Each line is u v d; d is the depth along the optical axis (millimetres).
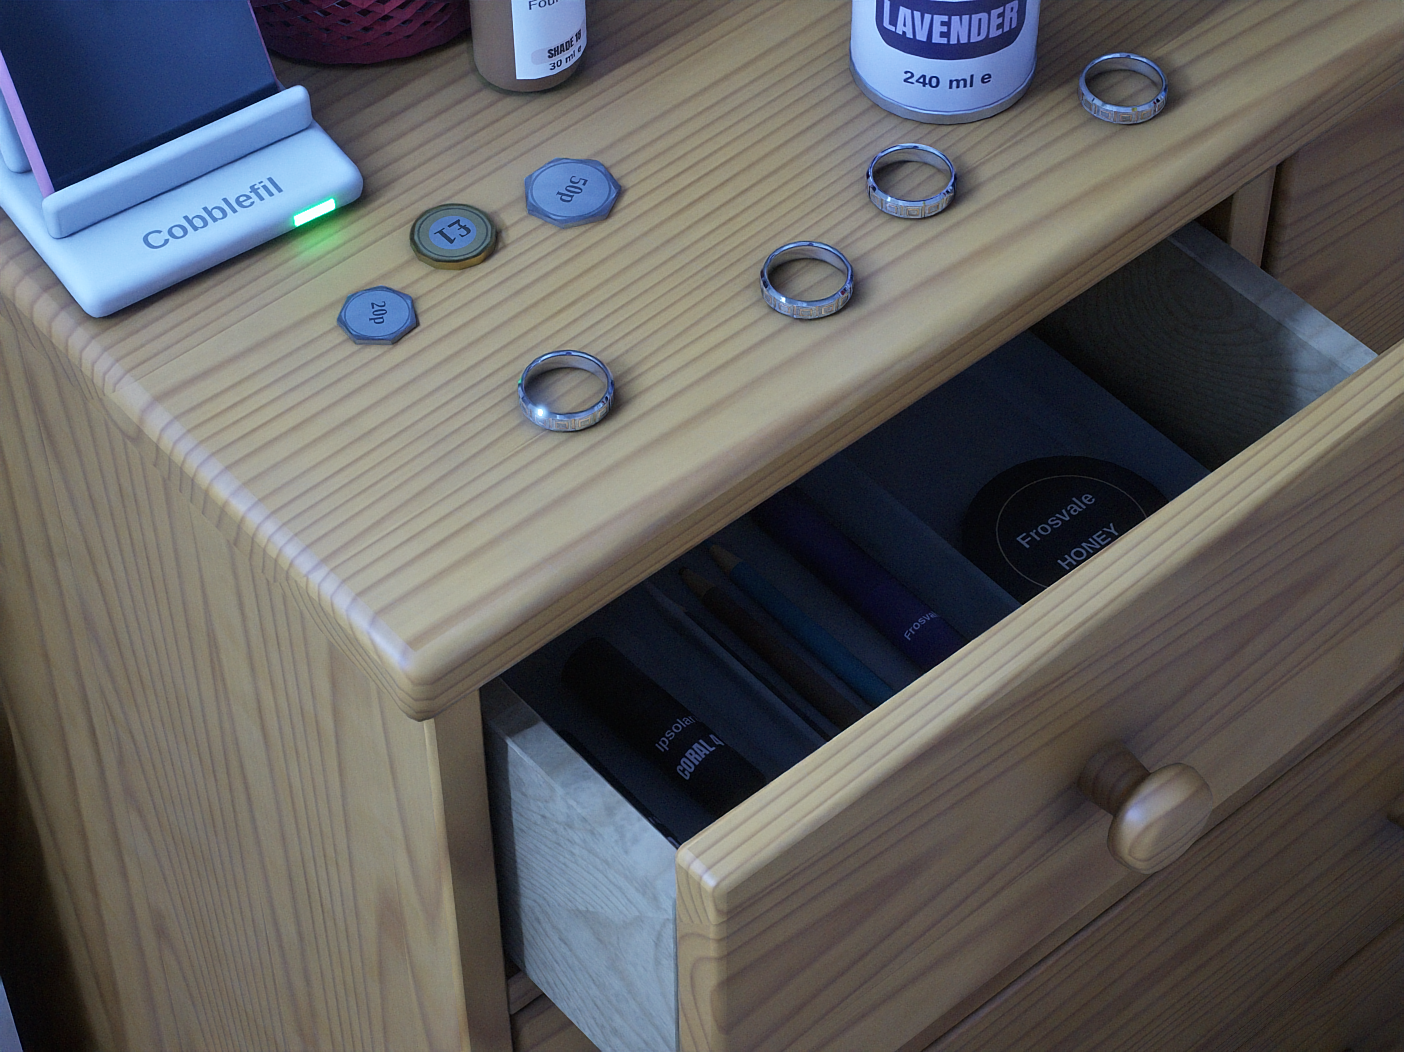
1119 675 919
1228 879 1330
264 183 918
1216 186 949
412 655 828
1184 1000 1378
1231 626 950
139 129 910
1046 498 1059
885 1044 961
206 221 908
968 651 883
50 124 898
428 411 879
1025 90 955
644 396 882
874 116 951
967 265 913
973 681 877
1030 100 955
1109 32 973
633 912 889
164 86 911
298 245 919
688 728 1002
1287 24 975
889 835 881
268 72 925
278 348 894
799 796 853
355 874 988
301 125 929
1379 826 1412
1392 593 1017
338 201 922
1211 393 1041
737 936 856
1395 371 947
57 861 1266
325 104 956
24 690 1176
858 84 958
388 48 960
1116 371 1076
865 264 913
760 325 899
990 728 884
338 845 986
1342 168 1035
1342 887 1426
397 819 932
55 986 1378
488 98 957
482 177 936
